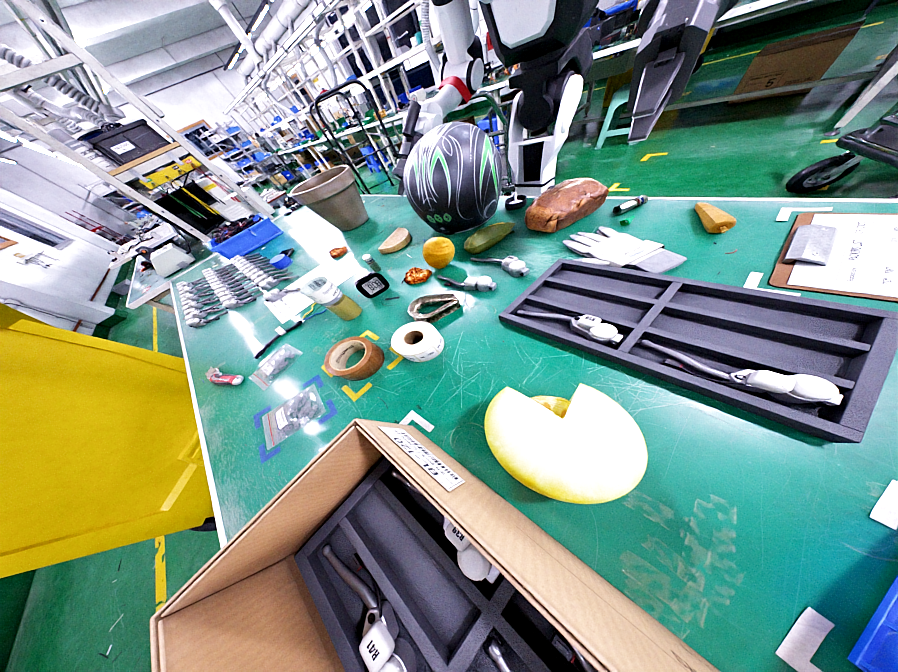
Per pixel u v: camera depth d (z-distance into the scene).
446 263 0.559
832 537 0.192
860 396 0.221
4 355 0.620
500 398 0.267
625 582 0.209
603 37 1.822
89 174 6.843
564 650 0.186
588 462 0.193
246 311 0.790
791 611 0.178
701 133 1.930
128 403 0.808
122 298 4.450
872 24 2.193
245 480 0.390
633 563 0.214
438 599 0.229
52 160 6.375
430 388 0.392
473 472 0.297
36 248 4.372
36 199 6.528
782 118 1.726
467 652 0.195
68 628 1.025
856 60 1.903
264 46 4.332
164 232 1.660
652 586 0.203
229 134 7.579
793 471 0.219
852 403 0.220
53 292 3.107
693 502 0.226
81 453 0.710
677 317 0.333
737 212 0.424
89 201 7.085
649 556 0.214
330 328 0.583
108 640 0.949
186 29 5.300
